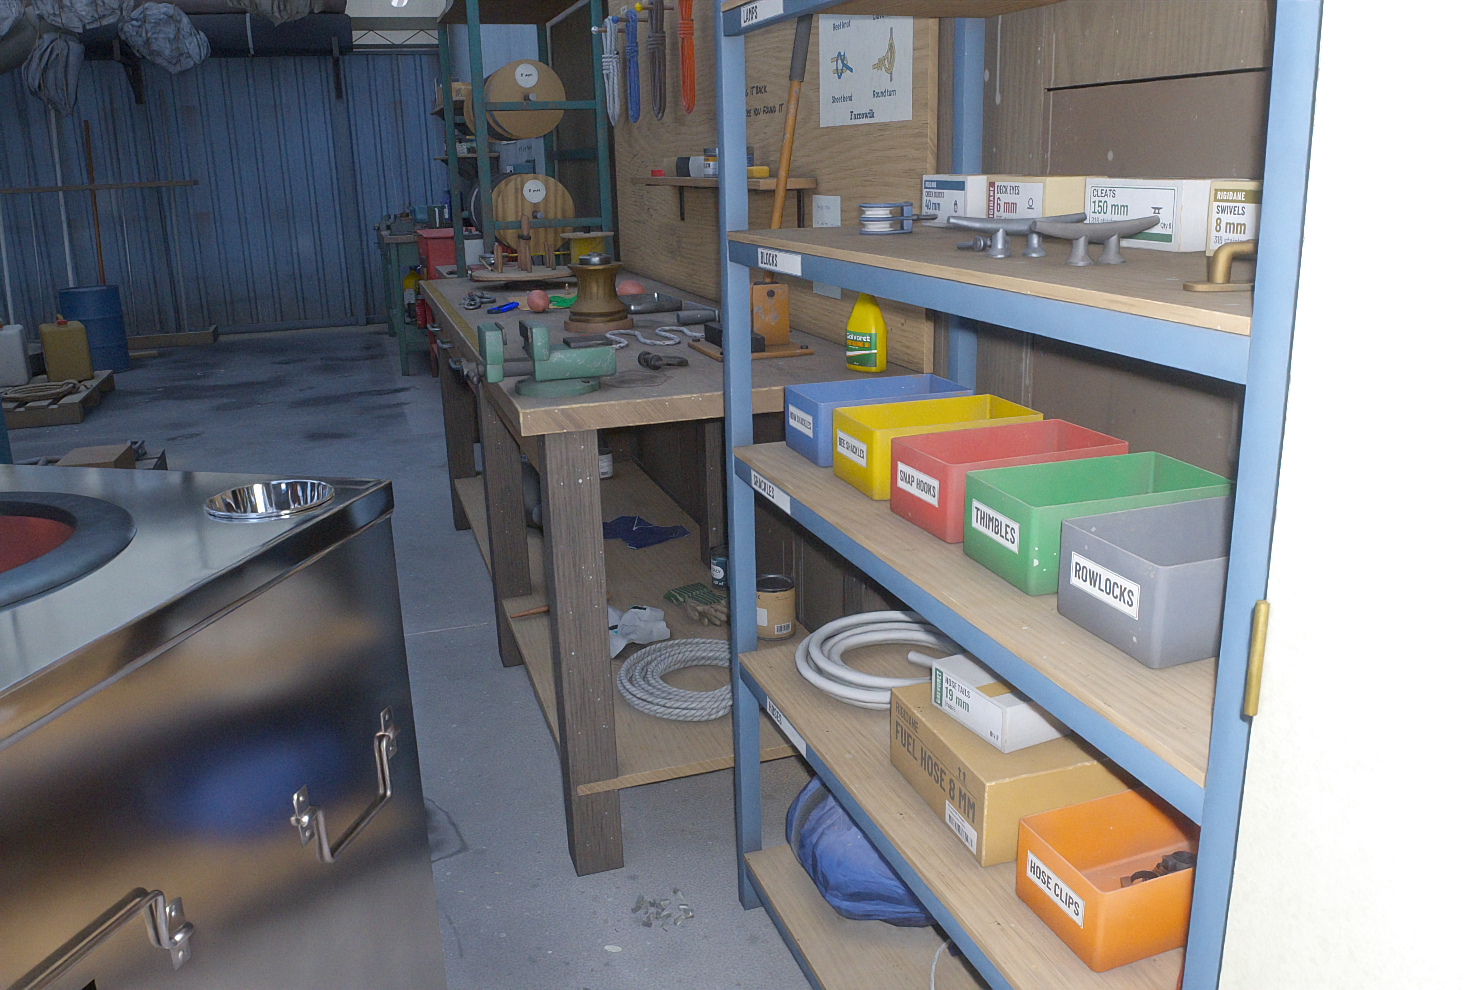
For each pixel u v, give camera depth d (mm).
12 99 8632
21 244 8896
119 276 9193
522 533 2984
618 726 2315
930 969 1705
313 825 1286
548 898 2090
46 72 7361
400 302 7248
